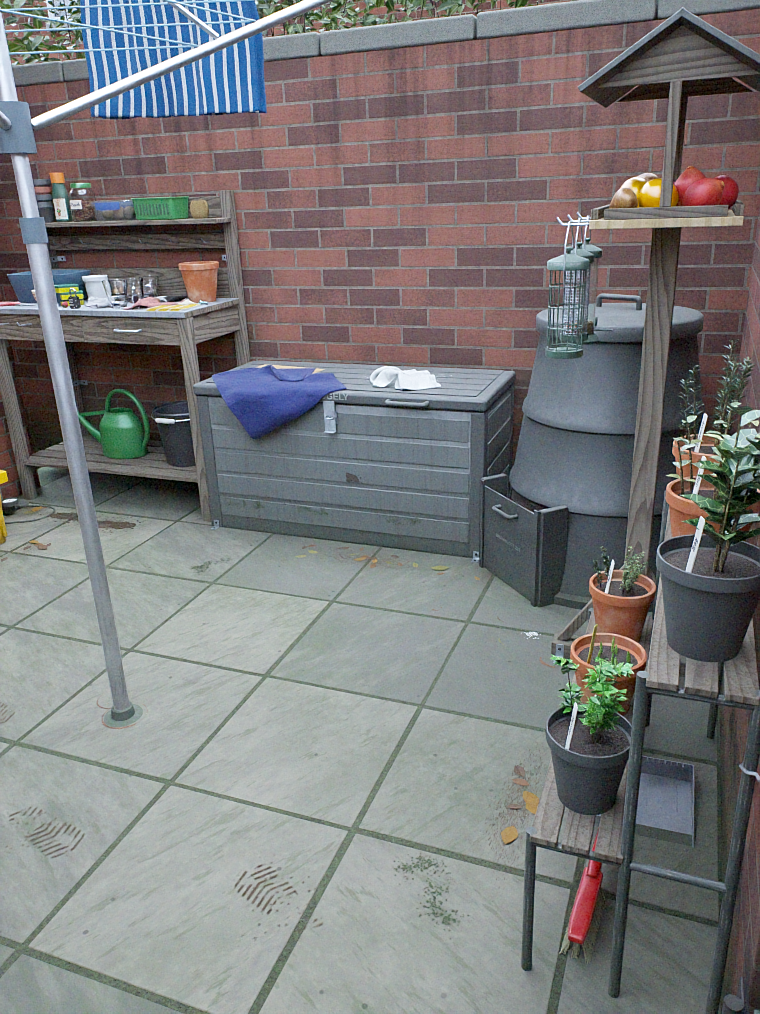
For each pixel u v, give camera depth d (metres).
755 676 1.100
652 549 2.481
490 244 2.980
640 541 2.086
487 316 3.079
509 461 3.184
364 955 1.422
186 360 3.104
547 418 2.508
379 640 2.412
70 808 1.794
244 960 1.421
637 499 2.050
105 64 1.956
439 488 2.868
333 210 3.148
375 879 1.577
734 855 1.155
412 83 2.880
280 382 3.002
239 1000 1.352
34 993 1.380
